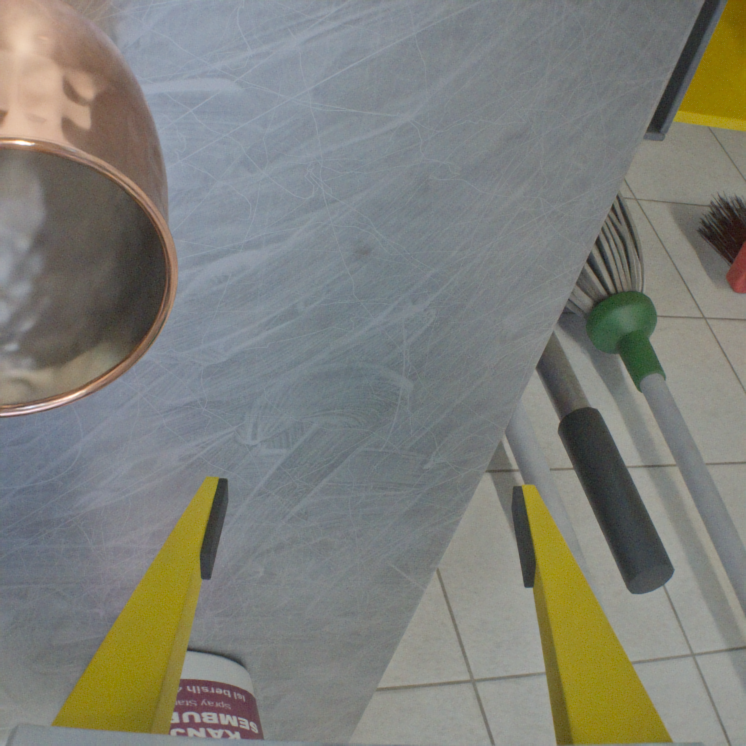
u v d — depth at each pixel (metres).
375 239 0.425
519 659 0.931
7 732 0.614
